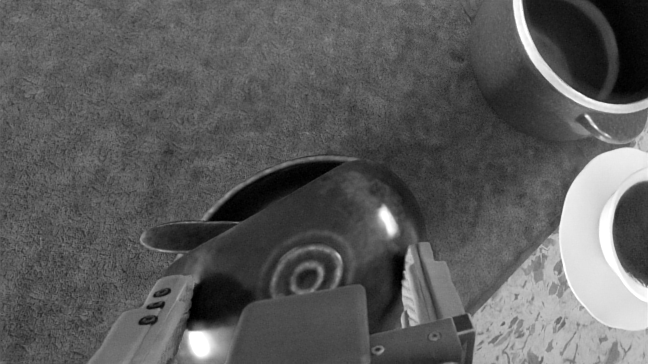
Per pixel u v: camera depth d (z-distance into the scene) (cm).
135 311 16.0
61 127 26.5
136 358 14.2
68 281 24.5
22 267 23.9
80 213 25.6
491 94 36.1
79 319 24.2
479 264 34.7
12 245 24.0
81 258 25.0
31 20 27.6
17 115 25.8
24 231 24.4
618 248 36.2
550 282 37.1
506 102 35.4
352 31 36.5
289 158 31.3
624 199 38.1
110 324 24.6
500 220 36.6
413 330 15.4
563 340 35.9
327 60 34.8
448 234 34.4
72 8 28.7
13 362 22.6
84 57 28.1
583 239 38.9
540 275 37.0
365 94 35.2
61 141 26.3
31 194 25.0
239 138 30.4
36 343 23.2
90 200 26.0
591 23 47.3
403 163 34.7
